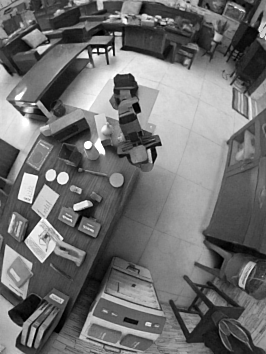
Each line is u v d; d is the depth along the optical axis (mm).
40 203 627
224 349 332
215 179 1411
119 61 1790
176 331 719
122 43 1841
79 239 598
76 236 601
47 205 625
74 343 408
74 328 524
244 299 672
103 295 565
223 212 1084
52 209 624
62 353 309
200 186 1398
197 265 1177
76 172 658
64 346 360
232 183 1110
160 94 1633
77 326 551
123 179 612
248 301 622
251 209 746
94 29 1638
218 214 1149
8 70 1592
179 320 811
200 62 1831
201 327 577
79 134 698
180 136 1509
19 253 575
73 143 688
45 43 1478
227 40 1607
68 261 576
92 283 1140
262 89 1392
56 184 648
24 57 1365
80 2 1499
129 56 1822
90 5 1574
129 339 402
